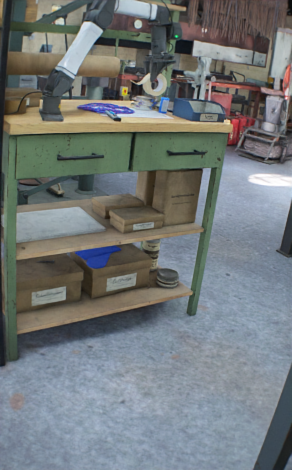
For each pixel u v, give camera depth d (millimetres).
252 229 3430
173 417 1616
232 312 2331
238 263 2865
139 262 2107
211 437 1542
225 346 2056
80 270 1956
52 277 1880
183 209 2069
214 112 1950
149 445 1479
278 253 3084
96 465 1371
